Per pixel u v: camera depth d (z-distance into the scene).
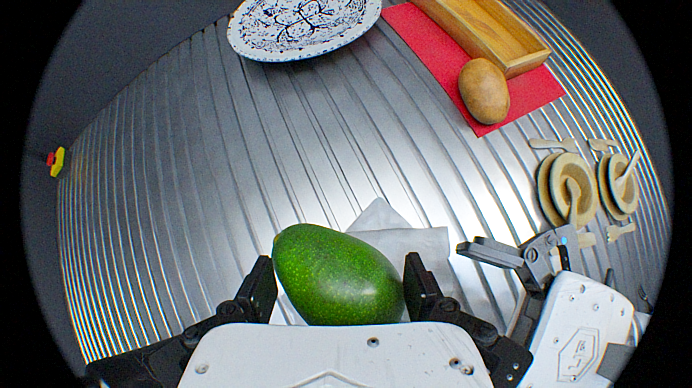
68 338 0.281
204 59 0.426
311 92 0.374
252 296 0.108
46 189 0.373
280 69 0.392
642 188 0.274
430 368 0.059
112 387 0.110
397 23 0.394
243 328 0.074
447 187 0.320
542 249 0.126
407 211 0.318
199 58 0.429
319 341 0.070
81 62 0.295
